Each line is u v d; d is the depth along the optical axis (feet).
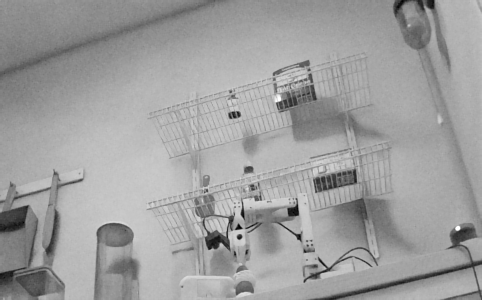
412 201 6.151
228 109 7.021
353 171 6.005
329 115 6.954
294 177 6.801
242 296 4.273
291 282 6.198
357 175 6.486
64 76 9.040
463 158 6.077
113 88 8.532
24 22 8.897
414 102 6.724
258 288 6.294
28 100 9.063
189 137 7.613
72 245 7.414
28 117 8.870
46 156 8.332
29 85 9.233
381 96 6.922
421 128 6.530
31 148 8.518
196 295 4.570
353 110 6.964
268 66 7.744
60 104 8.759
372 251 6.004
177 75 8.222
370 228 6.133
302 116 7.174
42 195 7.998
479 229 5.738
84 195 7.742
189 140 7.589
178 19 8.786
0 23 8.891
